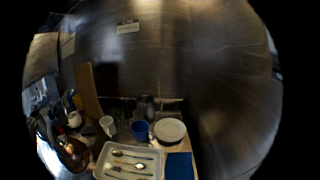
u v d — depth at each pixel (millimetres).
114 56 448
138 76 498
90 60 454
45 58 207
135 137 342
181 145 322
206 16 177
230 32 105
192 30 351
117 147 299
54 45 278
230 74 155
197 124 360
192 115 440
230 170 57
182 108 579
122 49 430
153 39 402
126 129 425
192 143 367
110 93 558
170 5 286
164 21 347
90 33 363
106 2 249
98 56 445
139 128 401
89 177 108
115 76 503
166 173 195
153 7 301
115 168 195
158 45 416
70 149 135
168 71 476
